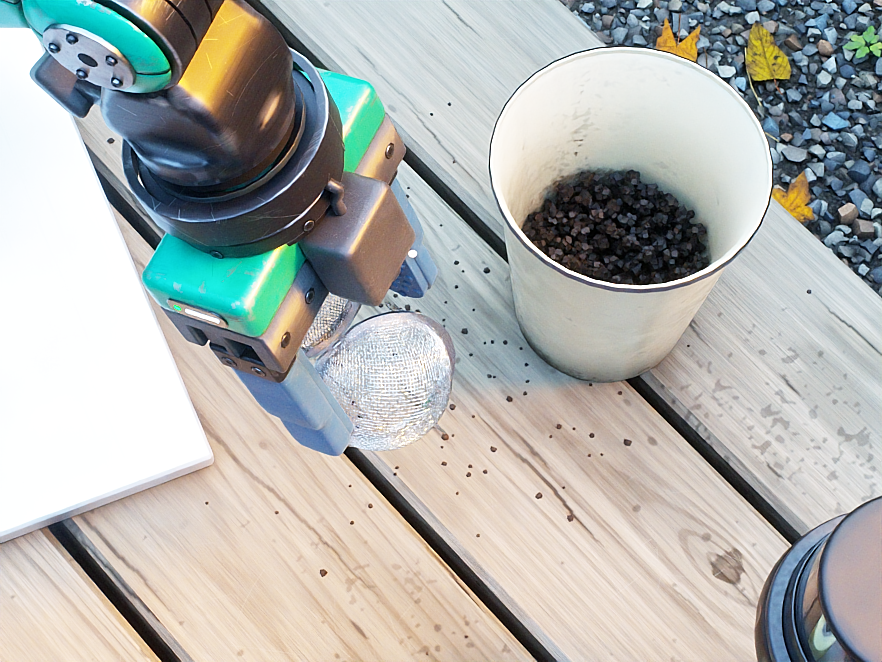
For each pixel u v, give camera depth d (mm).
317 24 867
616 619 756
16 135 827
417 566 762
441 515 771
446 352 664
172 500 770
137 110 521
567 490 777
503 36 867
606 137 777
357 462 798
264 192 542
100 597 754
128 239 819
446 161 839
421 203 830
